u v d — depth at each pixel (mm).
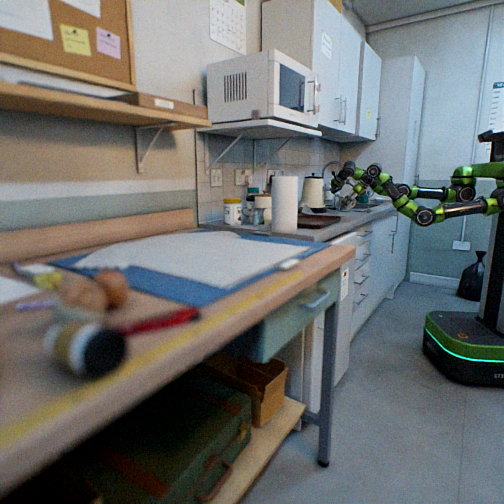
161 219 1457
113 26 1189
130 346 514
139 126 1299
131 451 959
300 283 834
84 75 1119
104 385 418
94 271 886
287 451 1434
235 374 1528
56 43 1043
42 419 361
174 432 1029
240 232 1540
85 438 1004
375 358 2146
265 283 802
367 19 3267
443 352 1920
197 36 1539
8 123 972
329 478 1307
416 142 3272
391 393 1807
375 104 2857
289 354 1502
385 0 2906
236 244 1192
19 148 1002
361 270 2133
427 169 3368
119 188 1295
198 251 1088
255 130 1568
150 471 895
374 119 2884
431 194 2041
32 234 1038
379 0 2906
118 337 438
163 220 1467
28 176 1030
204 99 1610
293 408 1376
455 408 1691
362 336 2433
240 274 837
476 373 1816
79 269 906
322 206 2092
